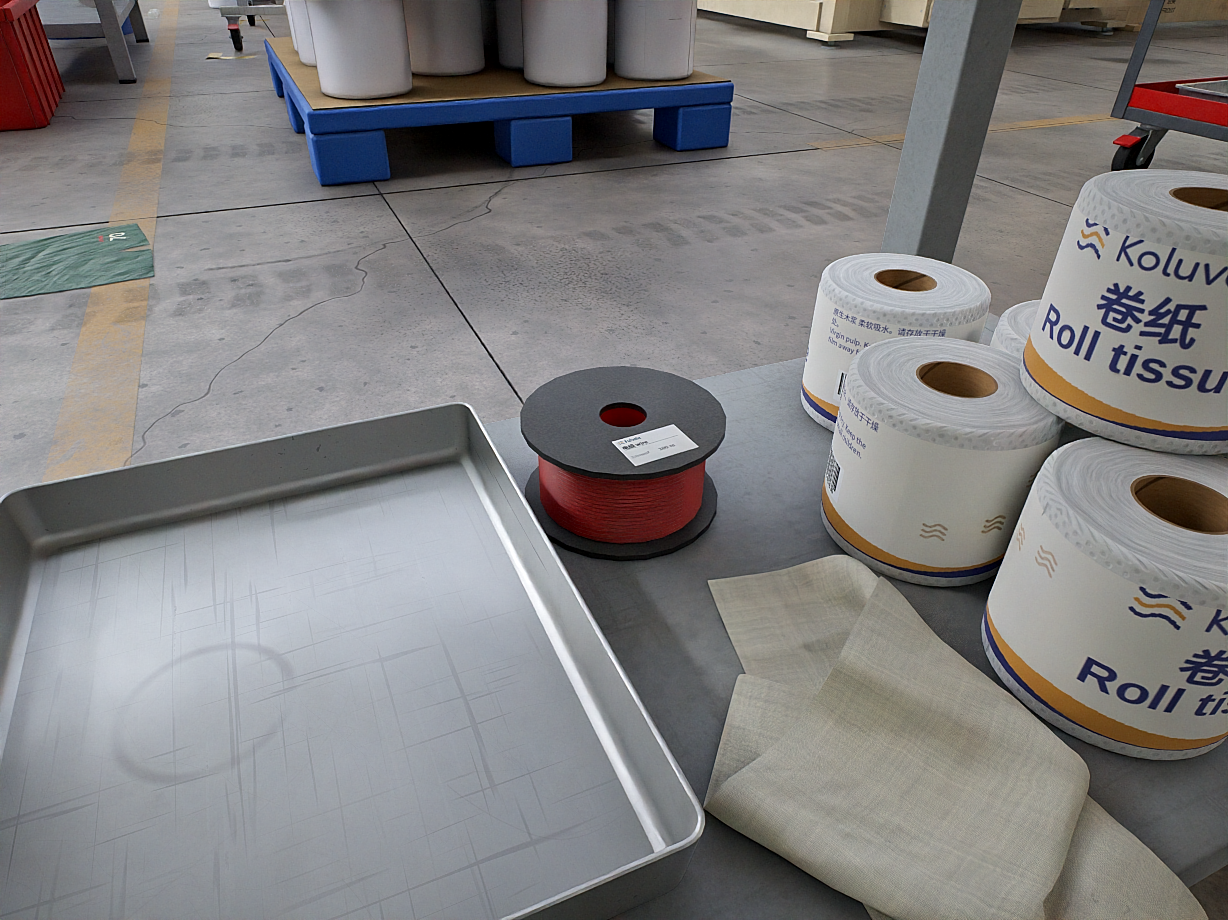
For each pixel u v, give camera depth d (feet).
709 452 1.405
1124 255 1.098
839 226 4.903
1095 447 1.193
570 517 1.482
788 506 1.597
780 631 1.309
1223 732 1.091
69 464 2.702
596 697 1.166
